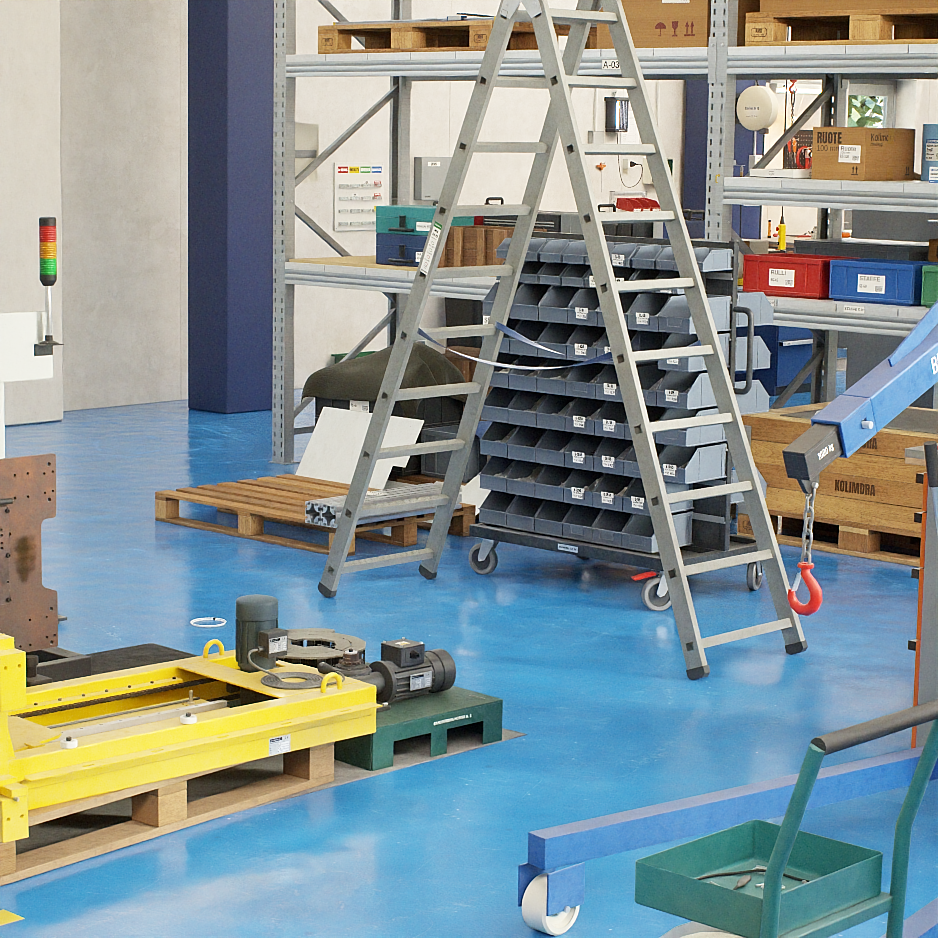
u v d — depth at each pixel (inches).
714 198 382.57
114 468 455.88
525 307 341.45
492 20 415.94
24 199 512.65
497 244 419.63
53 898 201.47
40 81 512.16
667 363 323.29
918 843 220.95
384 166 613.63
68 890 203.67
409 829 223.28
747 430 384.66
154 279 561.09
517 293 344.30
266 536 378.78
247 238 542.73
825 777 211.87
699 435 324.59
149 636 306.11
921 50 351.71
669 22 386.57
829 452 184.88
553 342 342.72
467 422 337.73
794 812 111.54
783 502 381.06
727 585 346.78
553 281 340.78
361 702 235.06
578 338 337.95
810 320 371.18
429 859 214.15
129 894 202.91
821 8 367.96
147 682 240.70
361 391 416.56
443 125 628.20
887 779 217.10
